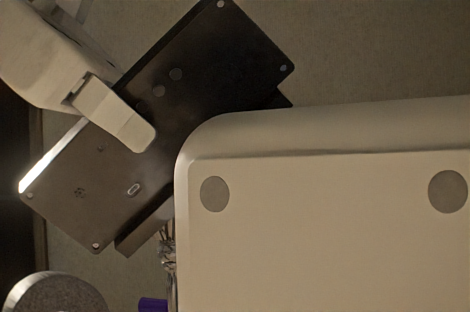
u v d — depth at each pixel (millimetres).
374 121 280
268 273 298
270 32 911
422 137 265
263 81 414
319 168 285
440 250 253
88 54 363
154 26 1006
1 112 2842
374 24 838
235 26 397
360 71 848
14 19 324
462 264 247
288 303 292
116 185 425
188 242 325
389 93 828
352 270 275
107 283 1046
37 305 481
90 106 381
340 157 279
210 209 317
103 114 384
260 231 301
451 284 249
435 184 255
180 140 420
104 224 435
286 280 293
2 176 2835
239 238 307
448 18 790
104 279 1049
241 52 404
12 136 2804
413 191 260
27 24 323
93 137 408
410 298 259
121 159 418
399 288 262
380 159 269
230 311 309
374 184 270
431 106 270
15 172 2793
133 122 391
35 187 415
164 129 415
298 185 291
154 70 398
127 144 391
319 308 283
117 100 384
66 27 460
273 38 909
